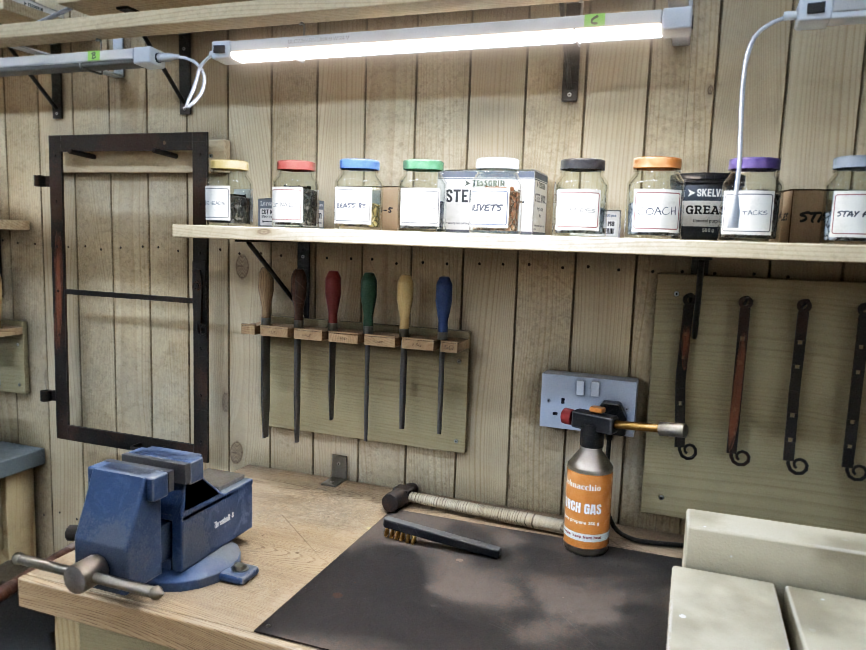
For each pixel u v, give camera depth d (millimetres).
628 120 1089
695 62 1048
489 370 1208
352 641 796
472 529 1112
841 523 1031
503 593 915
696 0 1039
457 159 1188
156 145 1331
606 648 798
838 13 697
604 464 1021
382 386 1265
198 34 1335
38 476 1600
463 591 916
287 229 1043
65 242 1500
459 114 1179
